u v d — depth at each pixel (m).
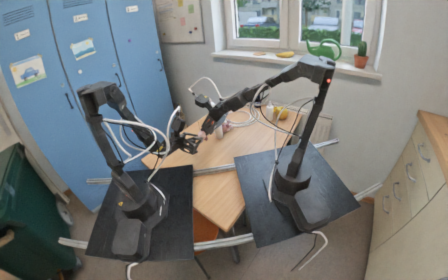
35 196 0.617
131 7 1.081
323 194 0.508
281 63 1.080
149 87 1.397
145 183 0.503
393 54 0.688
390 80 0.746
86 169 1.011
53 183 0.994
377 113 0.856
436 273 0.168
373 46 0.851
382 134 0.874
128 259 0.324
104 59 1.023
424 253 0.271
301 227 0.412
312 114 0.407
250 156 0.712
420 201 0.448
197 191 0.594
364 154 0.997
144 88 1.358
